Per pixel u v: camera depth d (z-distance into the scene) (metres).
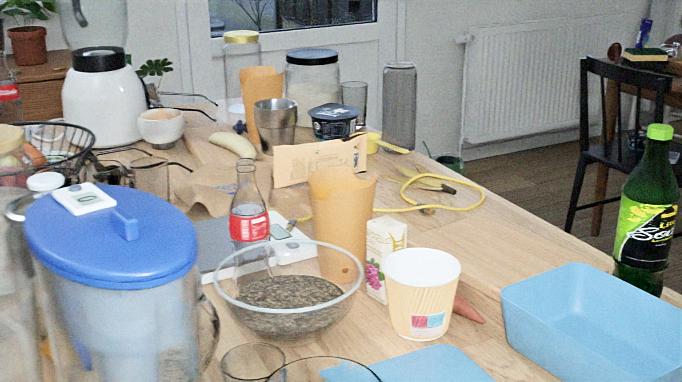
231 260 0.991
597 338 0.857
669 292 0.956
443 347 0.826
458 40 3.678
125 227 0.530
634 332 0.843
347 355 0.833
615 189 3.657
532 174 3.854
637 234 0.864
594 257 1.047
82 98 1.447
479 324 0.889
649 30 2.868
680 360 0.799
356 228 0.947
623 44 4.151
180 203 1.235
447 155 3.969
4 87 1.536
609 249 3.059
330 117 1.476
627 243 0.877
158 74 2.959
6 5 2.636
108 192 0.624
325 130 1.483
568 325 0.882
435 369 0.789
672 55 3.017
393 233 0.896
